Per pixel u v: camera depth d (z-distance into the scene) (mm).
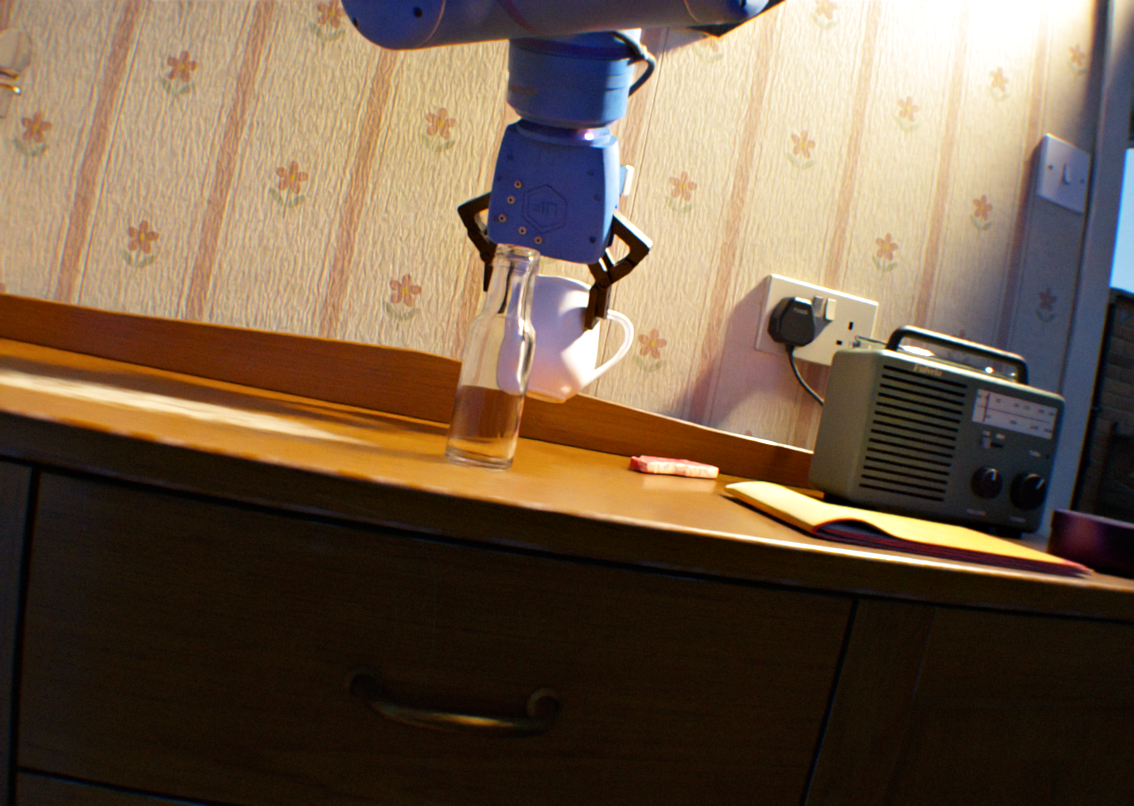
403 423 792
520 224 741
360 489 448
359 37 876
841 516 563
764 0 476
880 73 1024
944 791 576
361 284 898
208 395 673
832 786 550
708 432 958
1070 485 1129
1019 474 859
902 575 532
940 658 562
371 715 472
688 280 983
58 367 632
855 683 546
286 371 847
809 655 536
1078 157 1100
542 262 942
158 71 830
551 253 744
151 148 835
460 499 461
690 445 954
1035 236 1099
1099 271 1115
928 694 563
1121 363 4533
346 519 450
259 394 779
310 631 461
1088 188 1119
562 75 652
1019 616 577
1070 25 1095
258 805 460
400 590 471
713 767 526
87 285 831
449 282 920
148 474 422
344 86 877
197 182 850
